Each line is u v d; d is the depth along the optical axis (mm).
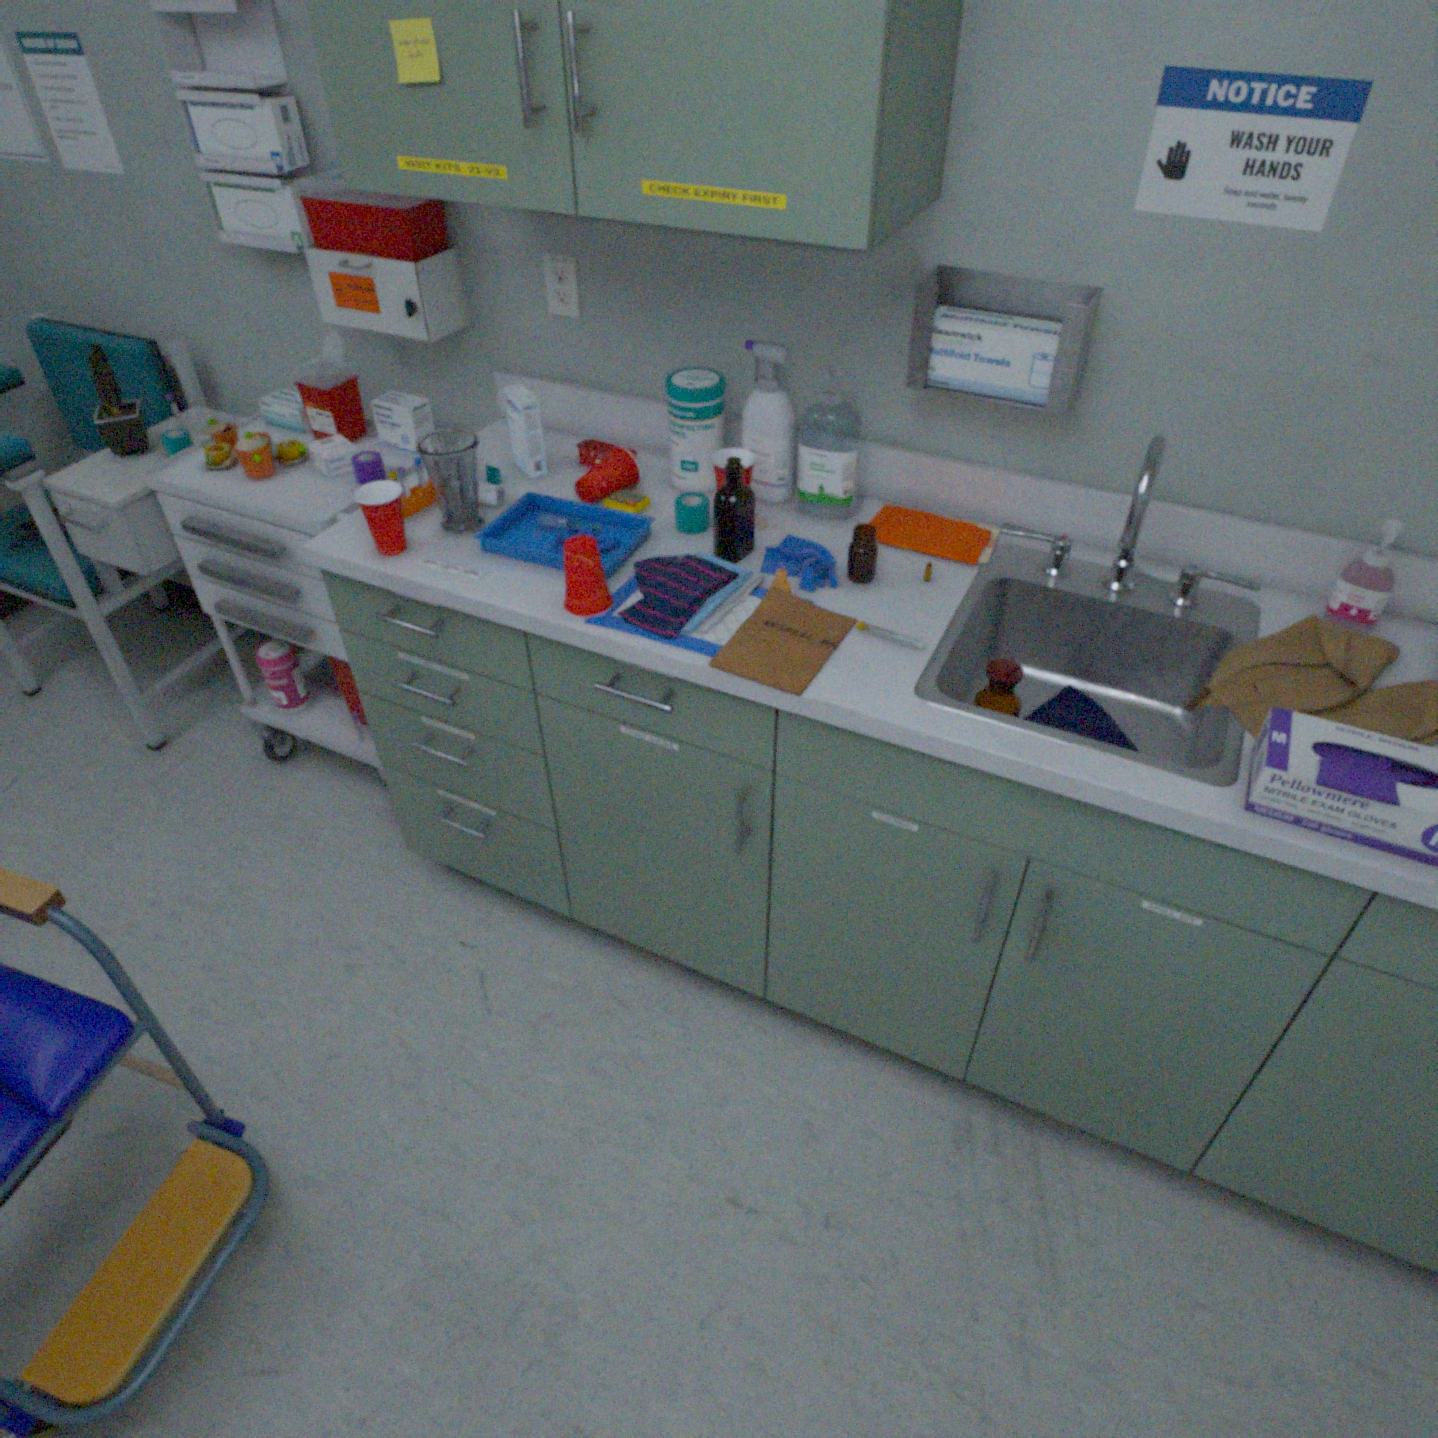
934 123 1373
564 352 1983
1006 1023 1659
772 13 1161
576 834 1910
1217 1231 1698
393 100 1453
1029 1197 1750
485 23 1322
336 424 2161
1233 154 1304
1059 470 1670
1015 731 1332
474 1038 2007
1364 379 1388
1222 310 1419
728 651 1465
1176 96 1294
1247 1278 1638
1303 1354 1549
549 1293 1639
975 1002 1663
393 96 1449
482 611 1603
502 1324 1603
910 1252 1682
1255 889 1269
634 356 1915
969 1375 1539
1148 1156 1802
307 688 2510
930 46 1270
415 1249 1694
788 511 1796
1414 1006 1263
